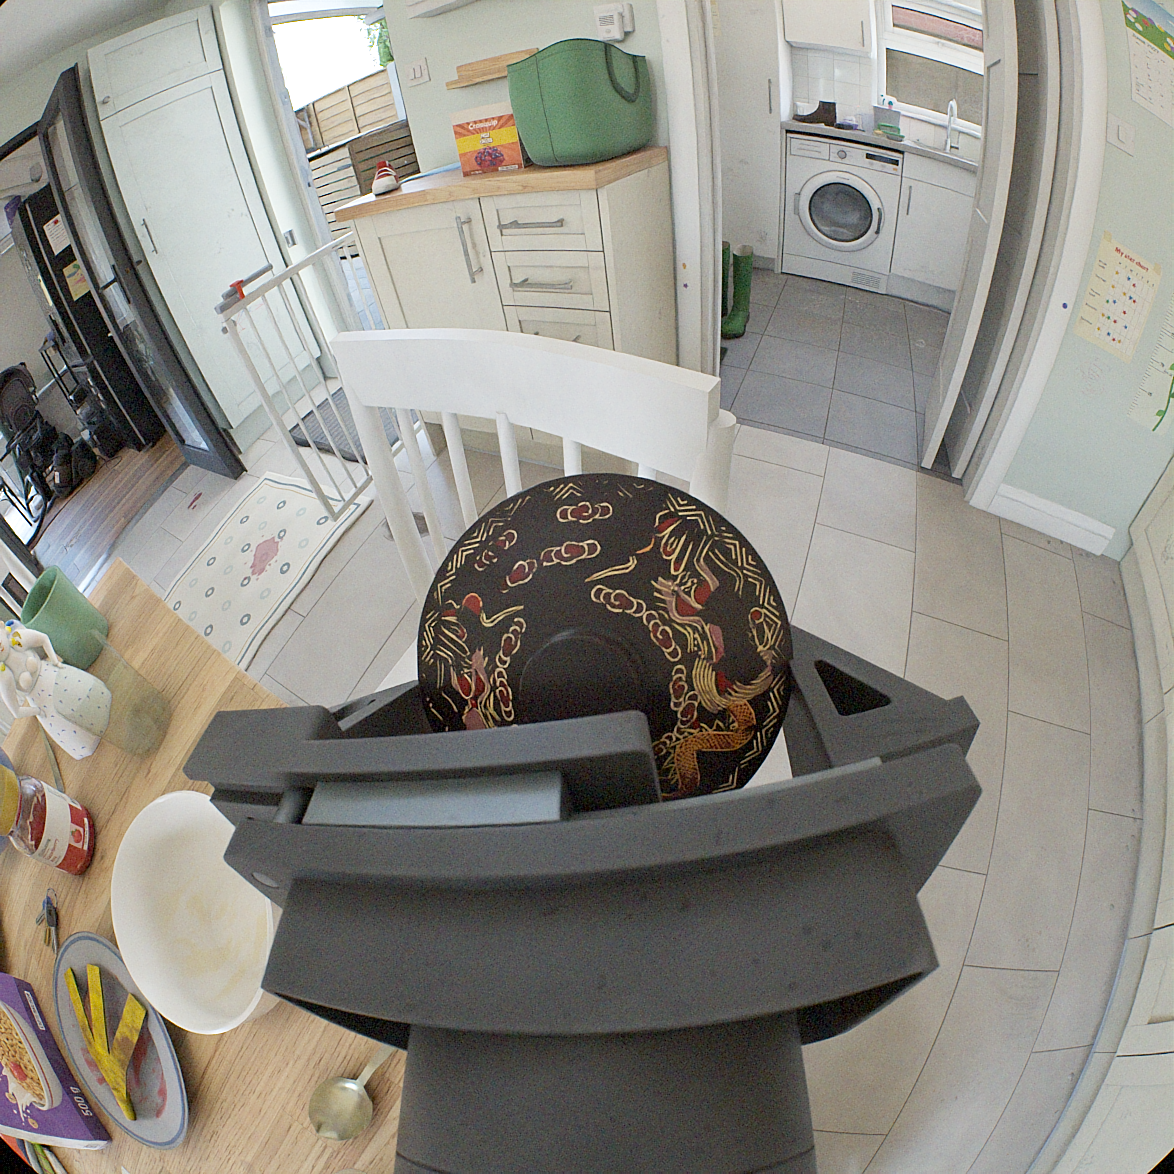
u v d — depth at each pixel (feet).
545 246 3.143
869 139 5.355
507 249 3.265
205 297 4.839
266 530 5.255
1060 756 2.748
